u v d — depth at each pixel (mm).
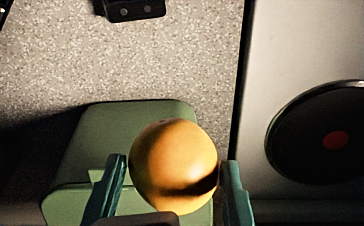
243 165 587
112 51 469
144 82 497
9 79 492
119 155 268
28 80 493
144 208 394
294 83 498
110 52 470
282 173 592
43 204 389
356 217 618
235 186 245
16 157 544
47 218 402
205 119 535
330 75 491
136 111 489
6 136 548
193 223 410
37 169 590
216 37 459
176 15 442
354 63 481
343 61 479
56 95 507
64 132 546
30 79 492
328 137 546
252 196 630
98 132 456
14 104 515
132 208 394
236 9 439
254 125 539
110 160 263
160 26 450
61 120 533
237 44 465
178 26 450
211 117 533
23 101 512
